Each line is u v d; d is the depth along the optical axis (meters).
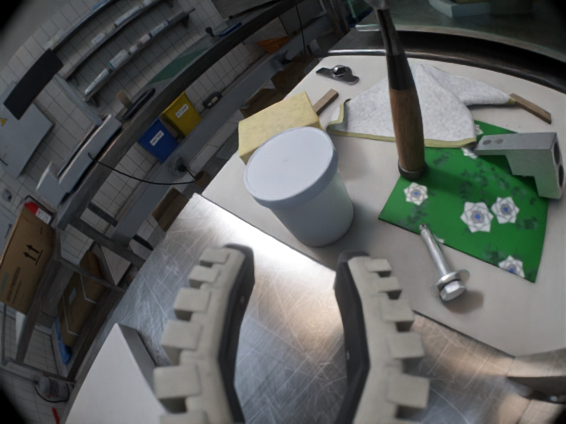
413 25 0.346
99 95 1.922
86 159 0.790
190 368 0.055
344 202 0.213
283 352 0.163
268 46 2.603
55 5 1.097
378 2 0.109
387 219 0.220
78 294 0.973
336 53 0.456
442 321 0.157
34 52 1.183
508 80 0.238
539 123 0.189
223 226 0.255
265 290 0.197
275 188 0.180
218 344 0.065
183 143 1.193
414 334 0.067
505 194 0.177
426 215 0.205
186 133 2.535
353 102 0.313
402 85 0.154
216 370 0.057
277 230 0.268
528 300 0.128
